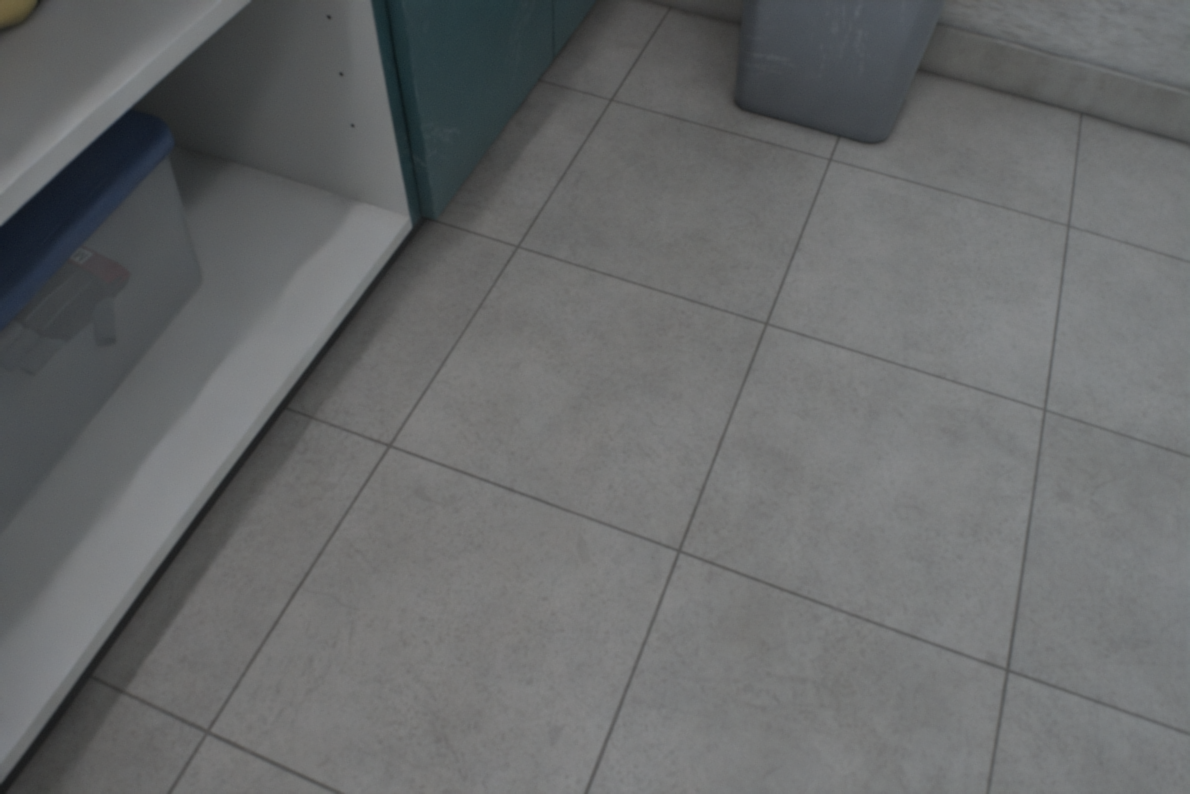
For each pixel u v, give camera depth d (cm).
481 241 120.3
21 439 86.6
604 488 99.2
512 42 112.2
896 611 92.2
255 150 107.1
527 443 102.2
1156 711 86.8
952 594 93.5
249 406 89.8
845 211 126.1
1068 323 115.6
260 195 107.1
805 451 103.0
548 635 89.4
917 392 108.4
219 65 98.3
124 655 86.6
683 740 84.1
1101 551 96.9
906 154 133.7
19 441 86.4
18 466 84.9
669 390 107.2
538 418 104.3
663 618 90.9
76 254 96.8
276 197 107.0
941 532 97.6
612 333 112.0
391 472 99.5
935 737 85.0
